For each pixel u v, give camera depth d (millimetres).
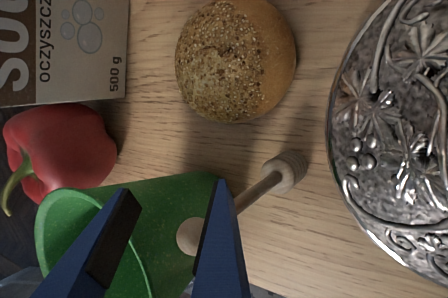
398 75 126
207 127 220
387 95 128
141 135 253
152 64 234
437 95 106
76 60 207
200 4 205
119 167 273
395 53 128
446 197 104
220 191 98
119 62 240
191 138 229
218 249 82
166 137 240
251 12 161
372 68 135
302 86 182
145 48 234
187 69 176
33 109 224
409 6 127
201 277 77
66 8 191
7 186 224
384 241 157
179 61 180
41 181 229
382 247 161
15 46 171
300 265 204
